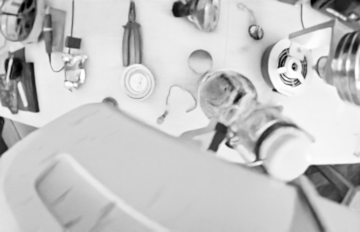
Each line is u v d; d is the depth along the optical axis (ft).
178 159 0.166
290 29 0.860
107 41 1.117
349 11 0.481
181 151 0.178
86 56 1.135
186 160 0.166
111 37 1.101
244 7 0.865
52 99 1.419
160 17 1.001
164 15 0.992
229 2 0.883
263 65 0.937
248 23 0.918
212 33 0.994
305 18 0.789
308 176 3.719
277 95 1.066
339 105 0.957
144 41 1.084
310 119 1.072
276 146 0.169
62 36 1.119
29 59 1.287
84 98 1.340
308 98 1.016
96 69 1.218
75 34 1.121
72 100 1.372
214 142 0.301
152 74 1.169
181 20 0.991
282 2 0.786
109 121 0.198
